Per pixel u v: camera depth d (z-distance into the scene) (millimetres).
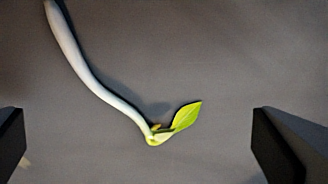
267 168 89
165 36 126
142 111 133
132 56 125
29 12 110
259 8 133
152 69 128
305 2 138
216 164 150
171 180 146
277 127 89
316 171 67
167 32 126
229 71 138
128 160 137
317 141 73
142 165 140
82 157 132
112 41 121
